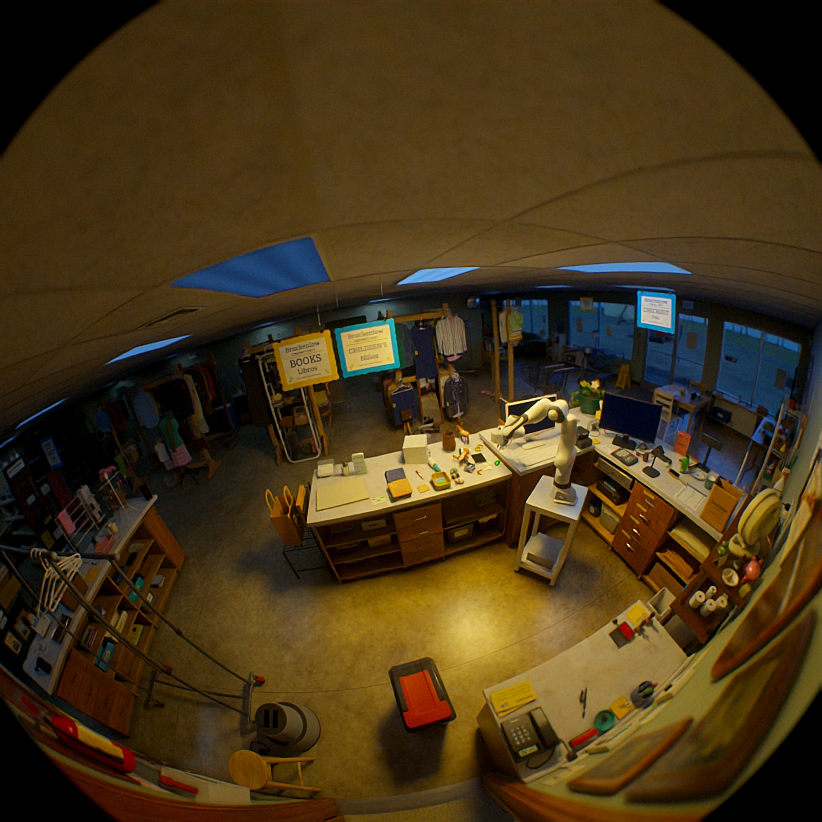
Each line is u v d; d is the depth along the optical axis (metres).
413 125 0.235
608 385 5.976
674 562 1.284
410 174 0.397
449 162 0.353
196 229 0.370
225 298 1.243
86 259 0.204
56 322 0.295
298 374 1.947
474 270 2.168
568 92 0.122
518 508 2.175
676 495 1.325
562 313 8.072
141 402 3.483
